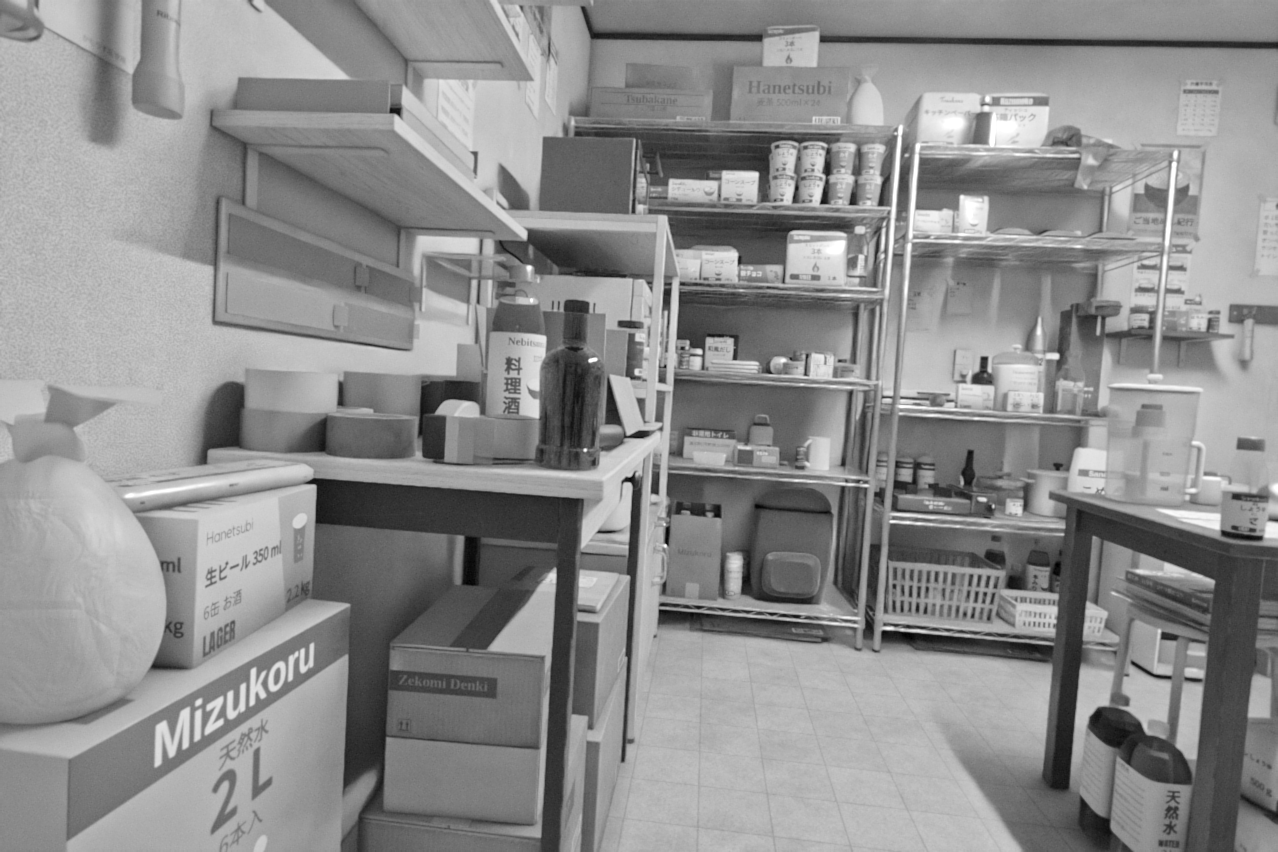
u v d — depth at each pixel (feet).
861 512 9.383
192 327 2.610
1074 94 9.034
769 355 9.549
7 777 1.450
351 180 3.277
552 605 3.528
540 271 7.710
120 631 1.595
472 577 5.469
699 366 8.597
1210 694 3.824
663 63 9.529
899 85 9.240
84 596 1.542
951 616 8.253
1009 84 9.106
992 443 9.310
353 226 3.710
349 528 3.881
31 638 1.497
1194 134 8.909
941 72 9.182
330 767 2.421
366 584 4.125
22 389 1.686
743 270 8.337
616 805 4.861
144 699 1.693
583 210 5.891
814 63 8.468
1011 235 8.114
